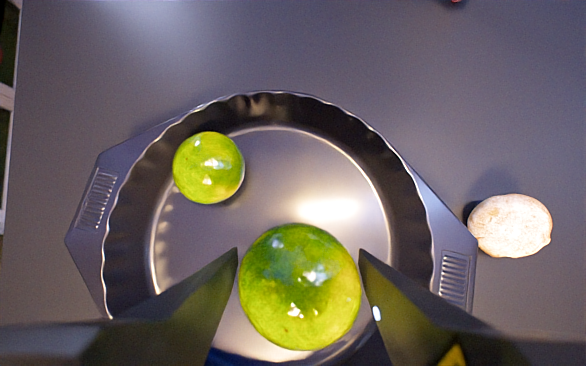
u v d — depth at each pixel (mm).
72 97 265
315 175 231
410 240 196
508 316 204
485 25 261
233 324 208
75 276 226
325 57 261
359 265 118
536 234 177
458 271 169
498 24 260
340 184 228
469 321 65
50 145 254
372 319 203
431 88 249
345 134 220
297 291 94
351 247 216
